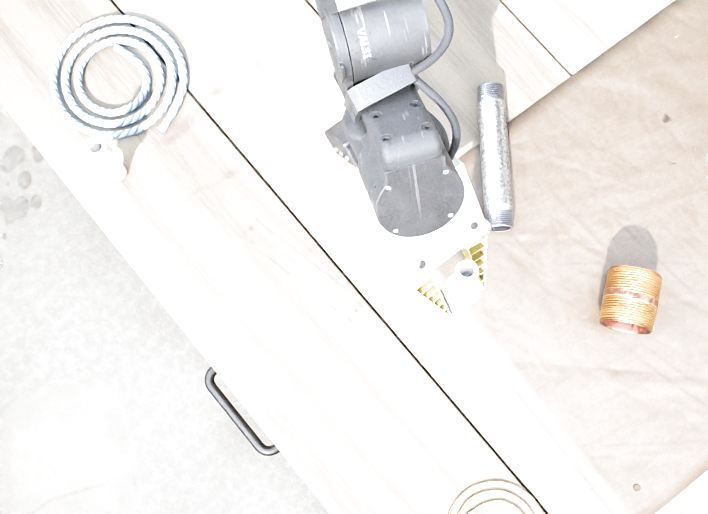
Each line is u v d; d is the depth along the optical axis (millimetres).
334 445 799
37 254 1651
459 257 834
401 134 535
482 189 847
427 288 721
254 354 815
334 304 825
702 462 797
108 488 1566
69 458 1576
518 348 817
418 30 537
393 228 570
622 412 805
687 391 810
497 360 814
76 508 1559
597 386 809
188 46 877
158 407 1595
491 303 825
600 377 812
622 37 882
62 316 1628
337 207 844
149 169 851
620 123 862
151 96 859
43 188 1677
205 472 1573
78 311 1630
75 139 856
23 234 1659
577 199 846
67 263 1648
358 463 796
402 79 553
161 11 884
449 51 877
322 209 844
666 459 797
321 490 791
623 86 870
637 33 882
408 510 788
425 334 820
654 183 850
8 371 1607
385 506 789
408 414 805
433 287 731
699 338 820
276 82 870
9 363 1610
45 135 857
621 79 871
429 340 819
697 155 856
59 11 884
